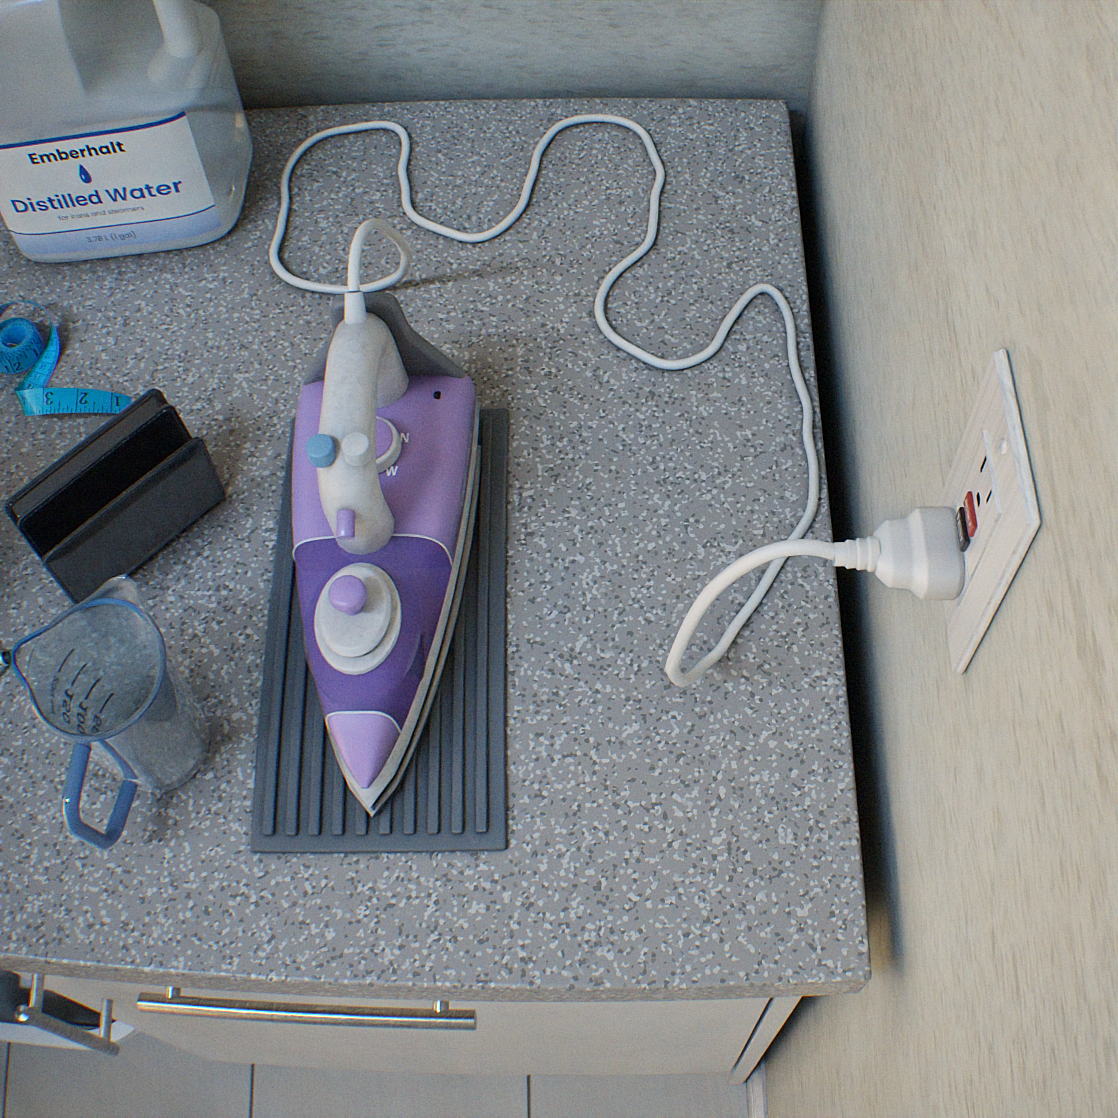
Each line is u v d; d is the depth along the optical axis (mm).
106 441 623
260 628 645
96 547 603
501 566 672
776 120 878
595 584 675
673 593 676
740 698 647
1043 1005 374
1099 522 337
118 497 596
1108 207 325
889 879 626
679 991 575
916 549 460
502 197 820
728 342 767
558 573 677
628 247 803
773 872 599
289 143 837
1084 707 348
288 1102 1304
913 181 563
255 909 566
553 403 735
